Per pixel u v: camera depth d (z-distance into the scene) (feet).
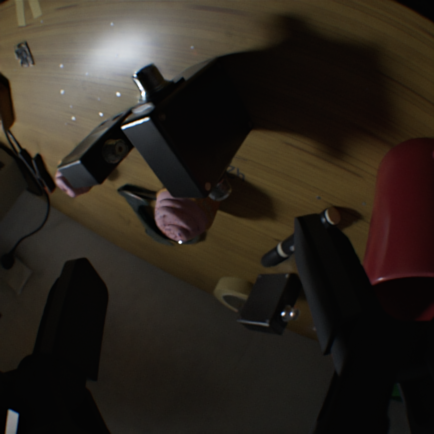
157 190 1.121
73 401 0.204
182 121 0.468
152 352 1.711
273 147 0.676
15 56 0.772
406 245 0.331
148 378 1.618
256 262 1.212
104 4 0.489
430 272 0.278
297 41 0.421
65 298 0.243
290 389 1.584
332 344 0.210
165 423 1.460
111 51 0.624
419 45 0.285
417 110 0.389
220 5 0.418
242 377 1.637
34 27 0.610
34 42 0.675
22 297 1.838
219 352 1.724
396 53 0.329
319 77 0.463
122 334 1.762
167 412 1.502
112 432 1.392
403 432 1.278
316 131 0.573
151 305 1.876
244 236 1.087
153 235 1.390
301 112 0.554
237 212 0.981
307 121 0.565
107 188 1.340
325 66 0.437
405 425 1.310
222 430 1.444
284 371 1.651
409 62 0.326
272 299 1.104
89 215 1.845
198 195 0.537
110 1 0.477
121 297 1.896
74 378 0.217
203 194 0.530
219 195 0.616
